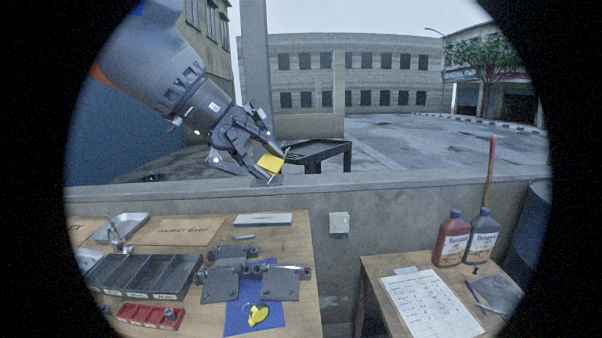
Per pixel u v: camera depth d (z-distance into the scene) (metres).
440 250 0.722
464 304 0.581
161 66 0.222
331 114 7.608
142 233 0.746
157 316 0.419
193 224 0.802
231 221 0.827
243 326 0.412
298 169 4.251
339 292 1.116
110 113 4.021
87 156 3.421
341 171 4.029
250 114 0.354
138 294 0.454
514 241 0.897
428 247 1.048
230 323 0.418
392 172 1.017
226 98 0.295
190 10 7.184
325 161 4.772
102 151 3.822
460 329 0.505
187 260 0.599
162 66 0.223
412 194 0.940
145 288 0.494
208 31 9.052
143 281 0.516
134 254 0.583
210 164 0.299
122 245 0.615
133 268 0.561
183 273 0.553
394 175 0.975
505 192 0.968
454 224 0.683
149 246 0.672
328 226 0.973
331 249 1.017
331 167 4.305
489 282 0.647
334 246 1.012
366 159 4.815
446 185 0.932
